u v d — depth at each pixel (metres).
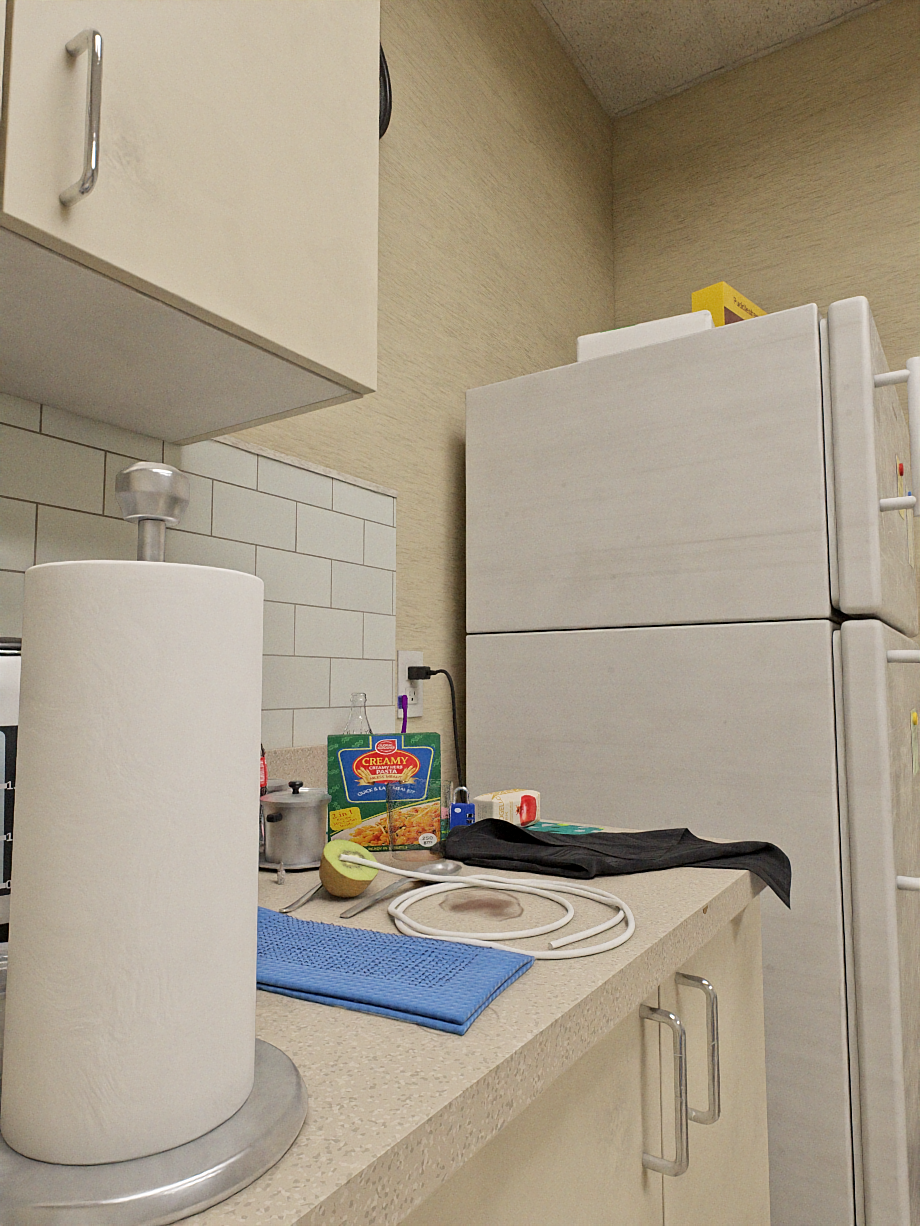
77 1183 0.278
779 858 0.866
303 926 0.589
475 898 0.696
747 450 1.152
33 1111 0.293
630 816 1.214
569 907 0.650
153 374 0.766
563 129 2.009
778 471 1.125
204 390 0.808
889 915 1.013
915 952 1.212
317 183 0.756
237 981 0.326
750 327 1.162
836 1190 1.024
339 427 1.246
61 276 0.582
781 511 1.119
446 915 0.644
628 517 1.249
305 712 1.153
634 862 0.788
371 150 0.828
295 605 1.147
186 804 0.310
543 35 1.937
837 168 1.933
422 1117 0.343
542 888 0.726
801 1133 1.051
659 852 0.849
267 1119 0.320
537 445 1.351
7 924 0.515
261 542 1.098
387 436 1.347
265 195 0.698
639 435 1.248
